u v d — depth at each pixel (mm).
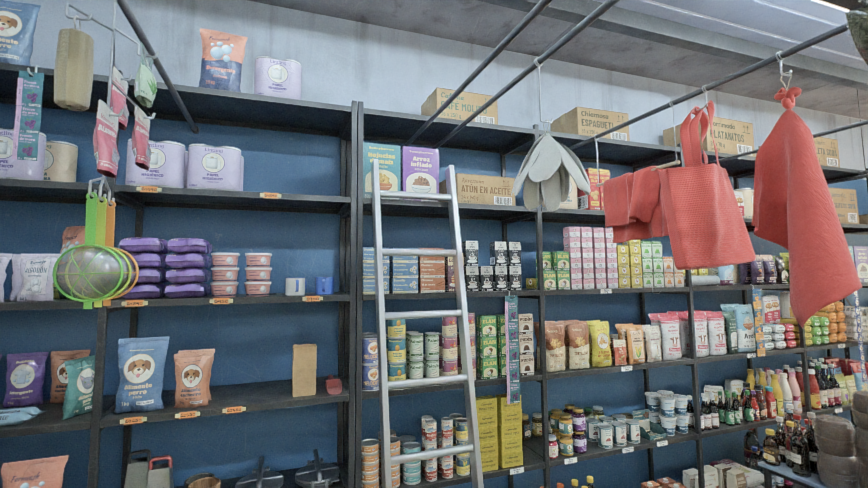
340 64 2413
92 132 1982
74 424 1535
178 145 1767
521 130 2296
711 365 3170
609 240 2455
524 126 2797
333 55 2404
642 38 2492
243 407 1722
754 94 3531
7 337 1812
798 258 1342
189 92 1766
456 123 2167
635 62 2978
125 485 1717
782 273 2950
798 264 1340
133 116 2024
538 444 2397
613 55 2879
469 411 1816
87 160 1965
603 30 2582
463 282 1948
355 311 1910
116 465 1900
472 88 2690
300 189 2277
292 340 2196
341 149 2326
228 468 2047
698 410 2543
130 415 1612
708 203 1608
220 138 2166
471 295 2110
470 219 2603
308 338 2223
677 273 2609
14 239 1850
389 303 2386
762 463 2300
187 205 2068
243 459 2072
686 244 1579
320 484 1902
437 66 2620
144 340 1694
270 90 1901
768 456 2282
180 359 1714
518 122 2784
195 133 2122
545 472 2164
